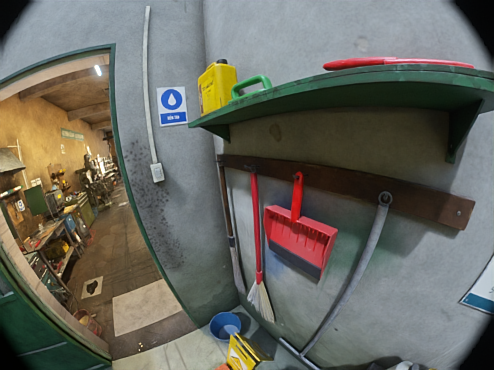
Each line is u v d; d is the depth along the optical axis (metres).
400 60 0.108
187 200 0.778
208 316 1.065
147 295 1.338
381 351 0.216
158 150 0.638
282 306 0.674
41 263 0.722
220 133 0.636
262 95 0.238
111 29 0.321
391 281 0.233
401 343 0.166
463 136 0.066
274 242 0.501
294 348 0.687
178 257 0.807
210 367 0.691
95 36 0.291
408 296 0.188
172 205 0.734
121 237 2.454
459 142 0.078
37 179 1.386
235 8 0.370
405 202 0.194
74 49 0.255
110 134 8.342
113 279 1.475
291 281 0.566
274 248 0.507
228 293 1.138
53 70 0.266
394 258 0.230
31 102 0.993
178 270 0.821
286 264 0.568
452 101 0.059
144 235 0.668
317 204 0.395
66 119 2.648
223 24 0.455
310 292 0.485
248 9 0.334
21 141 0.900
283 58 0.334
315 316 0.482
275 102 0.252
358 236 0.308
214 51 0.567
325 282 0.418
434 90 0.063
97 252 1.953
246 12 0.346
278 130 0.438
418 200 0.170
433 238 0.152
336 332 0.392
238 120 0.534
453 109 0.075
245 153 0.602
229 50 0.488
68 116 2.728
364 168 0.268
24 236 0.818
